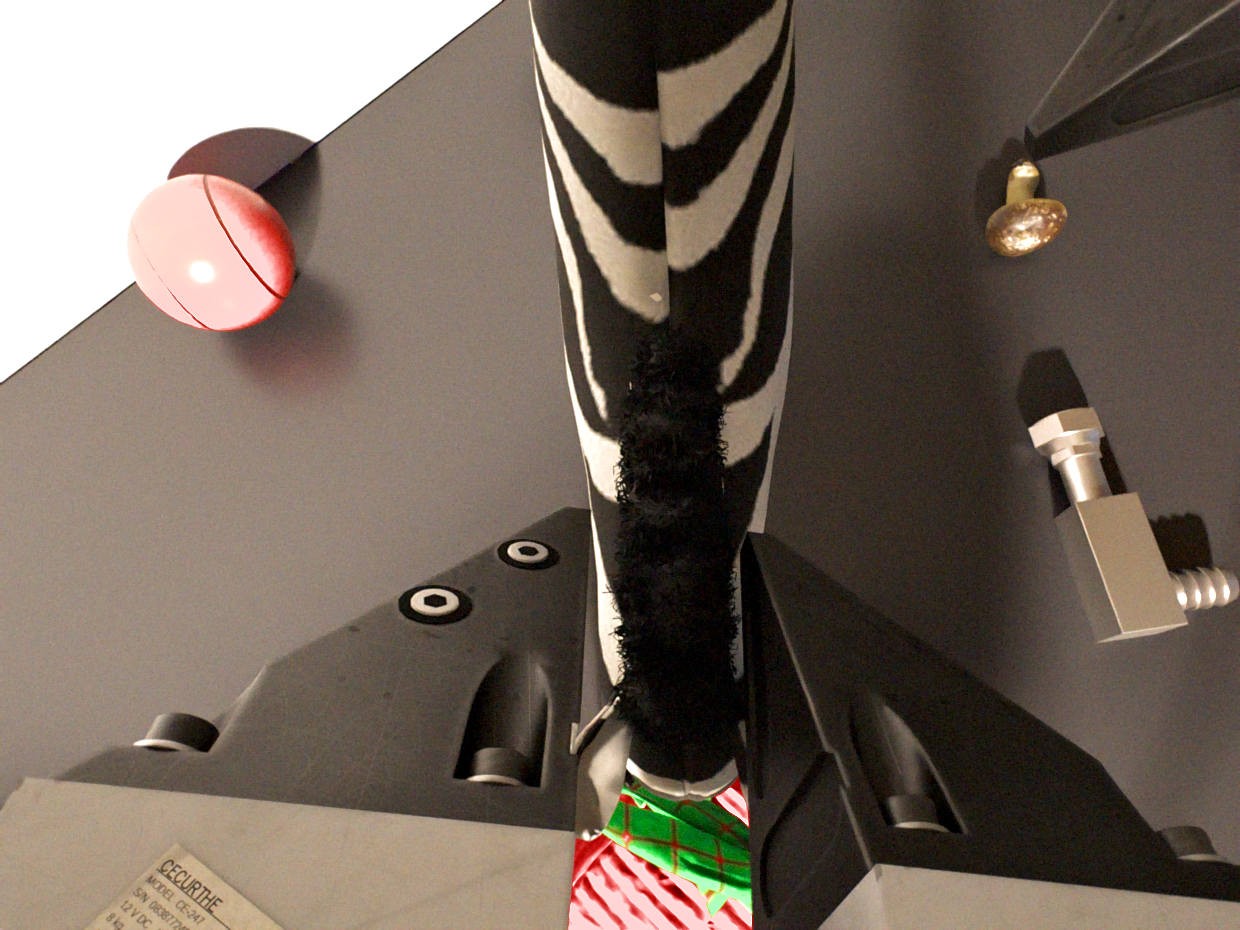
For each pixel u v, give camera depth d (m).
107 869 0.057
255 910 0.057
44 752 0.413
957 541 0.397
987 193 0.465
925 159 0.478
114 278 0.505
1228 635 0.368
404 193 0.515
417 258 0.496
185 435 0.470
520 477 0.436
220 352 0.488
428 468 0.445
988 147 0.476
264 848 0.060
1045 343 0.428
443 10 0.539
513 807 0.068
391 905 0.058
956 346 0.434
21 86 0.404
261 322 0.493
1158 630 0.357
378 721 0.074
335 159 0.532
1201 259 0.435
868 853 0.069
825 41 0.519
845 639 0.102
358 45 0.513
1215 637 0.368
